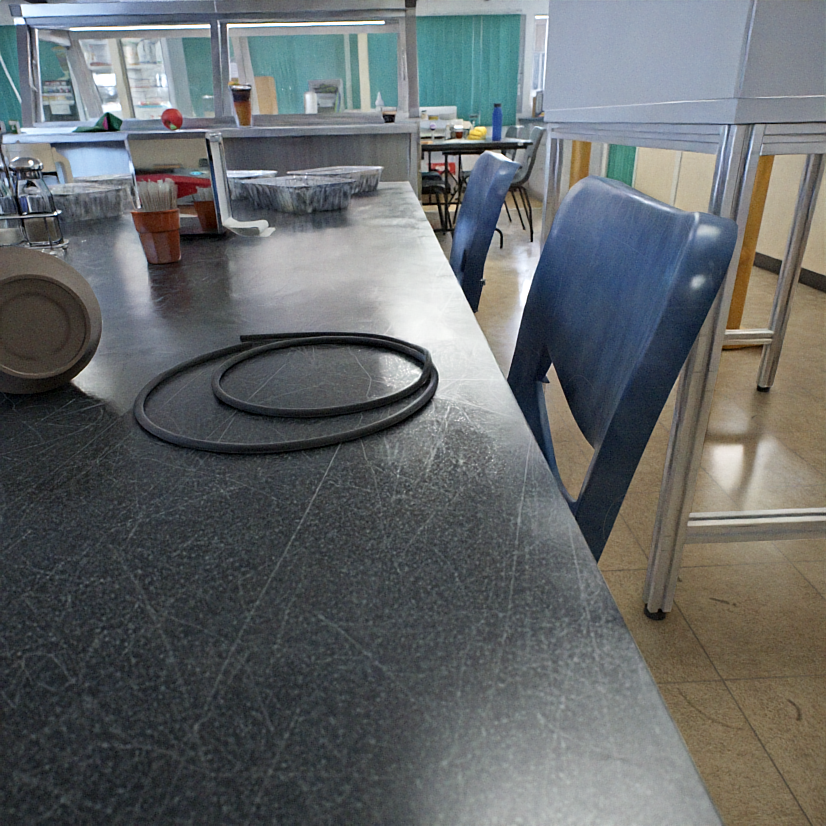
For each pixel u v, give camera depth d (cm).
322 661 19.7
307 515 27.0
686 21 95.1
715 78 87.3
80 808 15.6
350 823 15.1
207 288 65.0
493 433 33.6
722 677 109.8
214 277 69.7
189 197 90.2
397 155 270.2
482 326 298.3
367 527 26.1
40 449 33.2
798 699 105.4
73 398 39.3
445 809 15.4
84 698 18.6
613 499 48.2
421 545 24.9
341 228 99.5
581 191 76.2
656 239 55.0
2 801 15.8
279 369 43.1
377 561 24.1
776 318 209.4
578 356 70.6
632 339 53.1
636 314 54.6
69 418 36.6
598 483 47.6
